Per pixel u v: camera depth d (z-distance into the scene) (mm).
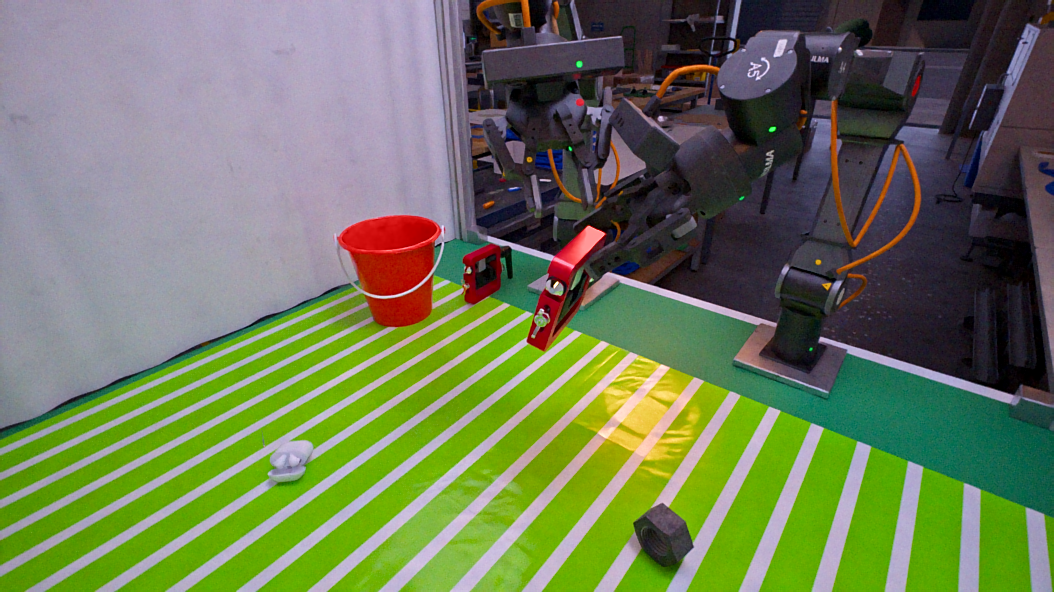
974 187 3044
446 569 523
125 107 718
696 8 8000
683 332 911
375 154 1061
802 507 584
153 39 717
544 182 1824
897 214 4036
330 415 730
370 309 939
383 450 669
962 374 2222
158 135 755
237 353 870
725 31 7864
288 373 818
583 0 9089
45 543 556
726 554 534
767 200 4024
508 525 568
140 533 565
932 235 3648
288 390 781
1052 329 1195
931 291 2917
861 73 518
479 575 517
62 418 732
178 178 792
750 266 3238
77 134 685
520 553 538
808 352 788
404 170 1132
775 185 4762
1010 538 546
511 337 902
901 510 578
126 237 764
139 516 585
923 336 2514
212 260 868
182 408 747
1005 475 621
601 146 504
